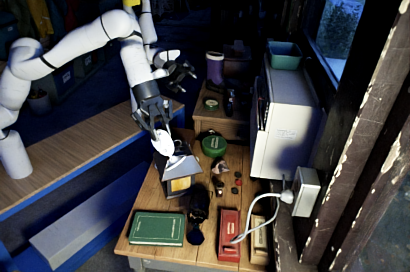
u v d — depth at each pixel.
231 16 3.873
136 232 1.024
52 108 3.203
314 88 0.929
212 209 1.163
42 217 1.995
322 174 0.675
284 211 0.935
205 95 1.761
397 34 0.433
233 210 1.163
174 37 5.549
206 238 1.051
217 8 4.164
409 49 0.443
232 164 1.396
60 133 1.536
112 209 1.760
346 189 0.617
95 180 2.310
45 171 1.293
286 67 1.097
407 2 0.408
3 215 1.122
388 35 0.440
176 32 5.836
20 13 2.837
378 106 0.502
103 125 1.614
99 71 4.087
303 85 0.998
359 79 0.526
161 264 1.078
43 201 2.112
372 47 0.488
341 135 0.585
